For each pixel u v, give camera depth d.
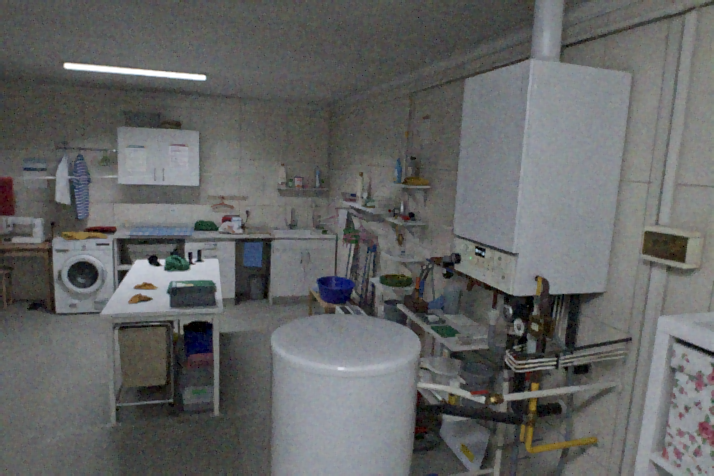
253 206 6.435
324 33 2.840
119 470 2.778
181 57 3.724
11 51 3.735
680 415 1.212
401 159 4.185
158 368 3.376
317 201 6.683
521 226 1.846
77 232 5.485
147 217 6.065
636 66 1.876
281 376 1.755
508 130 1.882
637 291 1.876
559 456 2.294
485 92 2.038
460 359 3.208
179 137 5.711
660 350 1.254
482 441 2.883
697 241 1.603
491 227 1.998
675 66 1.687
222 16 2.584
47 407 3.414
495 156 1.969
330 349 1.773
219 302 3.434
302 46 3.192
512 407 2.200
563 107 1.815
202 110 6.055
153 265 4.466
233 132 6.208
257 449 3.059
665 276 1.740
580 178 1.891
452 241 3.314
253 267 6.567
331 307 4.648
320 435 1.686
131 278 3.966
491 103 1.995
